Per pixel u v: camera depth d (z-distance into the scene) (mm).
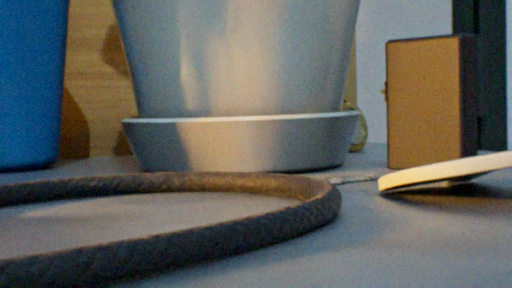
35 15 389
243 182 276
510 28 2281
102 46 489
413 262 157
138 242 150
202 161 332
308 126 333
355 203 244
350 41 360
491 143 715
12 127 387
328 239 185
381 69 642
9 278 133
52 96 401
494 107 714
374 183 296
